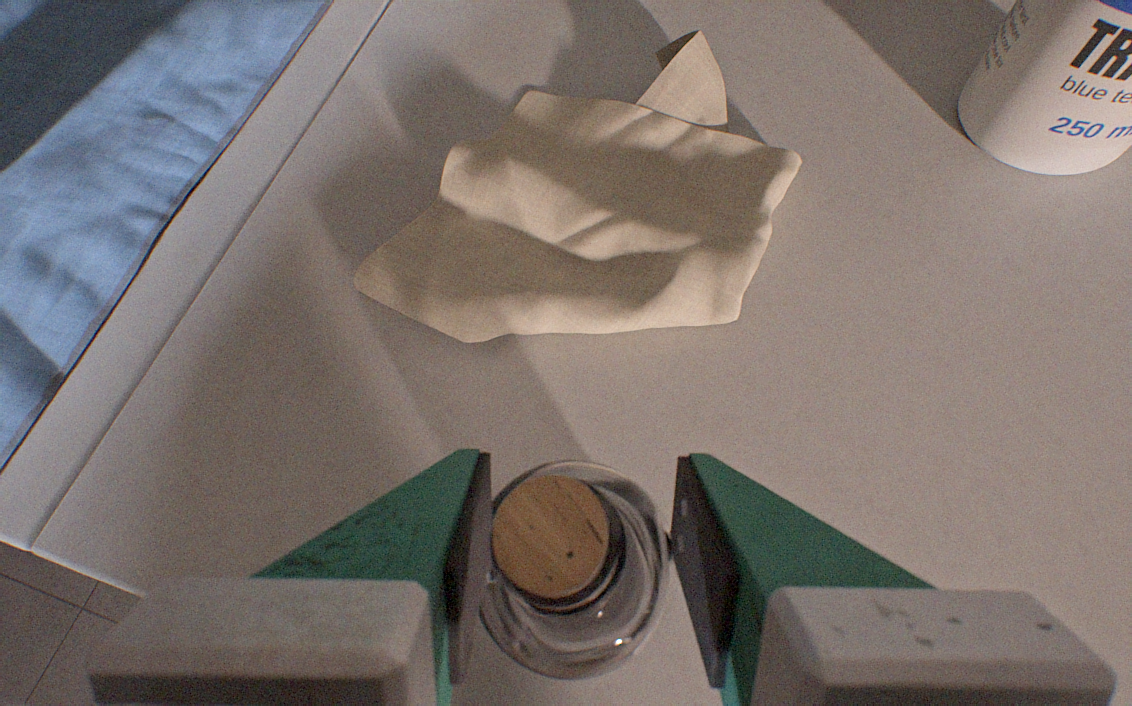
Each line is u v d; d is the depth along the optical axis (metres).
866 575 0.067
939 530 0.163
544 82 0.257
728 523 0.077
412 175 0.240
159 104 0.273
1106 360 0.179
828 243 0.207
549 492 0.076
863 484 0.170
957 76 0.236
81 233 0.241
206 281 0.228
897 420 0.177
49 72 0.292
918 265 0.200
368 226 0.230
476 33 0.276
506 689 0.155
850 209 0.212
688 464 0.097
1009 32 0.193
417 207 0.232
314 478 0.186
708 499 0.087
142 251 0.234
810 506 0.169
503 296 0.189
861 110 0.233
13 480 0.196
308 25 0.289
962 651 0.051
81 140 0.267
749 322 0.196
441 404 0.193
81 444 0.199
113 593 0.934
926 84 0.236
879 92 0.236
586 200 0.208
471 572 0.081
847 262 0.203
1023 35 0.187
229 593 0.056
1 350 0.219
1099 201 0.204
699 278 0.186
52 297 0.228
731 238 0.191
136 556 0.180
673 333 0.197
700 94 0.227
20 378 0.213
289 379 0.203
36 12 0.317
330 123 0.258
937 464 0.170
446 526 0.075
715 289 0.185
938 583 0.157
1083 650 0.051
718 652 0.075
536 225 0.211
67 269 0.233
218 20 0.298
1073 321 0.186
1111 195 0.205
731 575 0.071
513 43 0.270
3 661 0.904
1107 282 0.191
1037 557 0.157
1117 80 0.173
